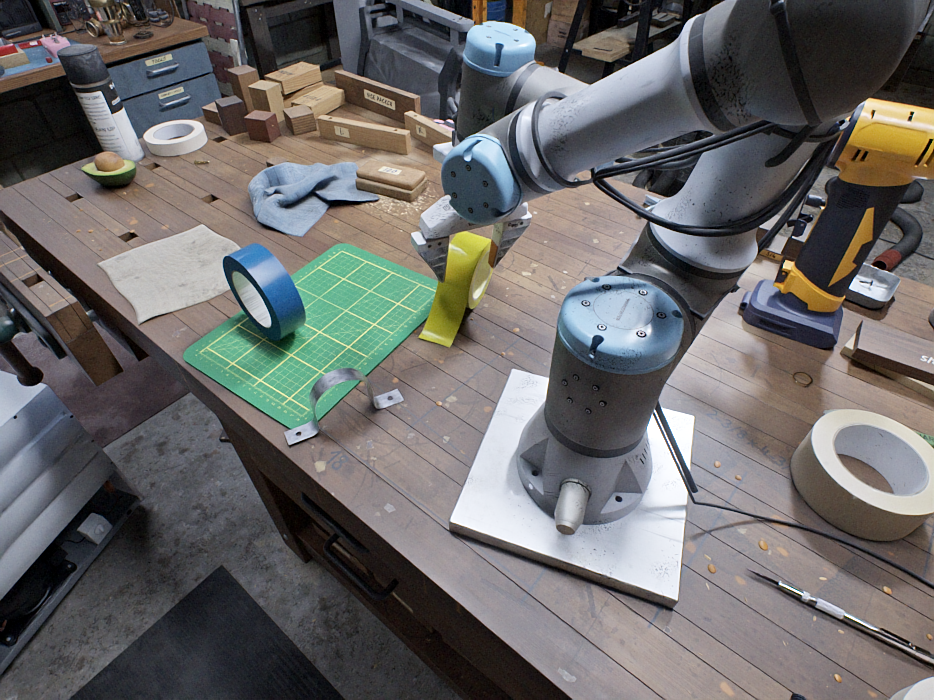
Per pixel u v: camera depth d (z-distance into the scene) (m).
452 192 0.406
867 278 0.762
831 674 0.420
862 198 0.561
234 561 1.383
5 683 1.192
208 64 2.264
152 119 2.191
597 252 0.823
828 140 0.348
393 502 0.531
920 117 0.503
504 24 0.483
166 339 0.699
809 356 0.663
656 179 2.574
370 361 0.662
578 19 2.931
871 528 0.486
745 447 0.571
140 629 1.269
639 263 0.454
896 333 0.649
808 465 0.516
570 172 0.370
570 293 0.408
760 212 0.389
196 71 2.240
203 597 1.318
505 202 0.384
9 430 1.079
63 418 1.188
